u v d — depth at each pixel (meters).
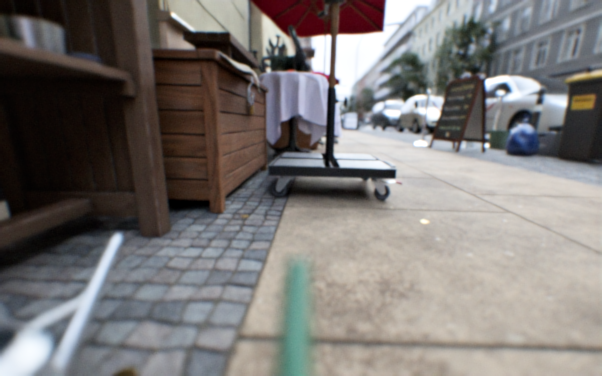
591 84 2.798
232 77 1.129
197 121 0.953
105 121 0.749
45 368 0.265
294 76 2.267
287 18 4.785
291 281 0.196
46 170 0.785
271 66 3.242
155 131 0.765
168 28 1.816
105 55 0.707
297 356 0.169
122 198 0.785
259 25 5.049
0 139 0.743
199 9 2.345
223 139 1.039
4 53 0.415
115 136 0.758
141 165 0.755
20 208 0.792
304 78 2.286
